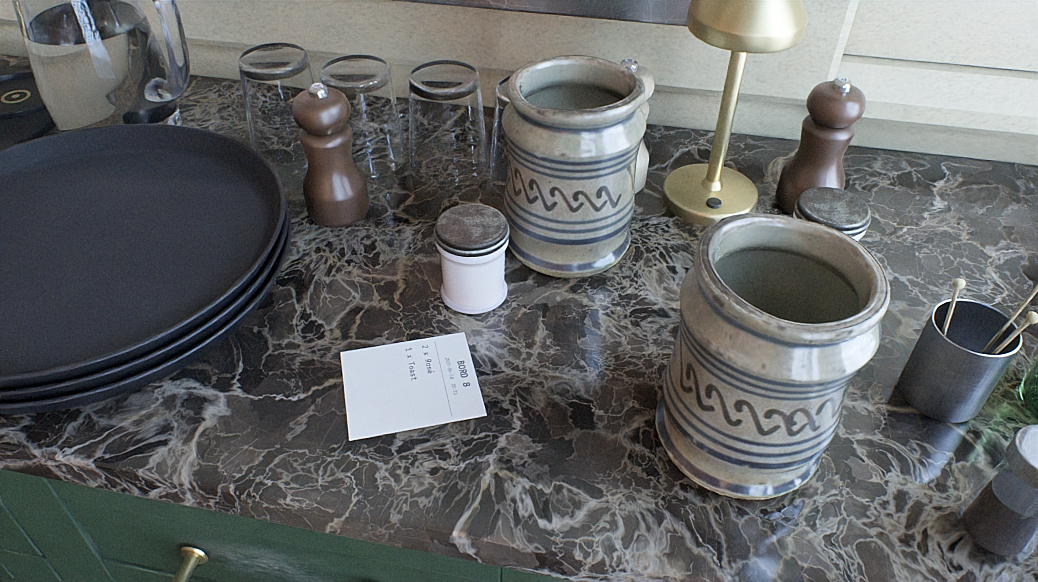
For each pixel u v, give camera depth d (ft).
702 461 1.508
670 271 2.051
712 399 1.392
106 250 1.947
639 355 1.822
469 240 1.787
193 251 1.945
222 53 2.809
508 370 1.783
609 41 2.459
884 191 2.338
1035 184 2.372
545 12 2.223
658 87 2.518
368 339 1.854
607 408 1.701
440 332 1.874
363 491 1.538
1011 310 1.948
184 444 1.620
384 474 1.569
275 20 2.642
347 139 2.050
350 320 1.903
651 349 1.837
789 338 1.224
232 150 2.228
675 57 2.445
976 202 2.298
